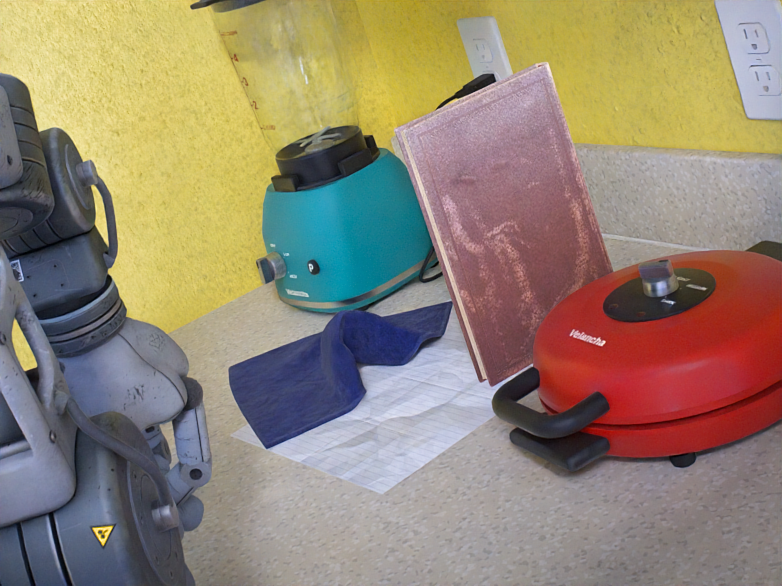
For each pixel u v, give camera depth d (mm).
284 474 1094
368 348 1235
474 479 980
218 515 1062
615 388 895
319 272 1397
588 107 1355
